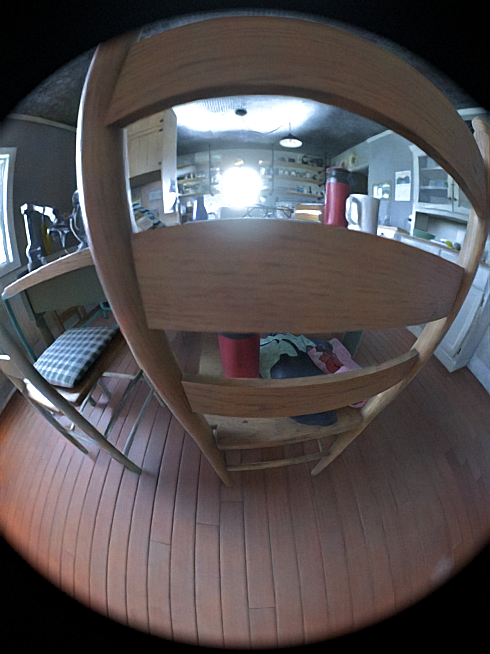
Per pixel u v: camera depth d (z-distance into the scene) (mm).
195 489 473
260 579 175
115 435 609
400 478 403
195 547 275
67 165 755
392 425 631
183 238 76
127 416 710
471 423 434
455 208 579
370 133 1190
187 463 562
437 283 90
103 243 66
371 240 73
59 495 248
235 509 417
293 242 75
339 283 86
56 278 333
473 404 526
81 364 358
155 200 1810
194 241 76
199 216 768
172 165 1491
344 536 276
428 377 836
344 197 376
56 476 316
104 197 53
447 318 130
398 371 175
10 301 607
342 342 533
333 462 548
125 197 63
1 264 455
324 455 405
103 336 472
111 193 54
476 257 77
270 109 1168
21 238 593
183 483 488
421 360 175
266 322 99
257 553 269
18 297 698
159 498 418
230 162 2749
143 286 91
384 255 76
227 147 2458
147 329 107
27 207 307
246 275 85
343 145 1851
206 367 416
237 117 1381
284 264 81
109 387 848
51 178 645
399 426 616
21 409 500
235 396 160
